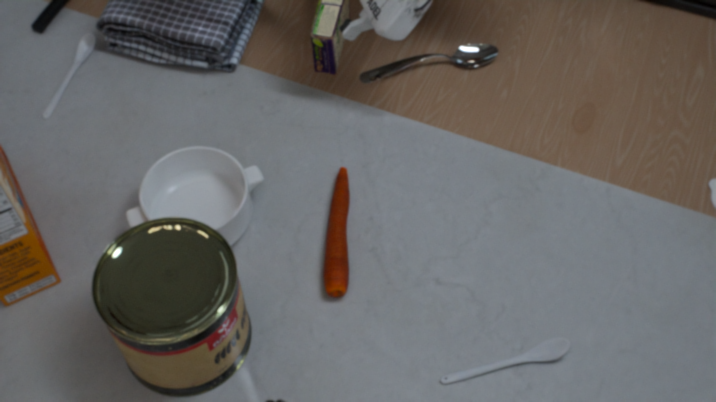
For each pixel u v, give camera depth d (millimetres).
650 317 969
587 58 1180
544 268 1003
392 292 988
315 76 1165
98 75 1166
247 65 1177
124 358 908
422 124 1117
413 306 978
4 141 1107
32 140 1108
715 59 1177
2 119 1126
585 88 1151
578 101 1139
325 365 941
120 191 1065
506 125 1119
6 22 1219
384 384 929
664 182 1070
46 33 1208
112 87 1154
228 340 880
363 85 1156
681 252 1014
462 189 1063
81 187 1068
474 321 968
